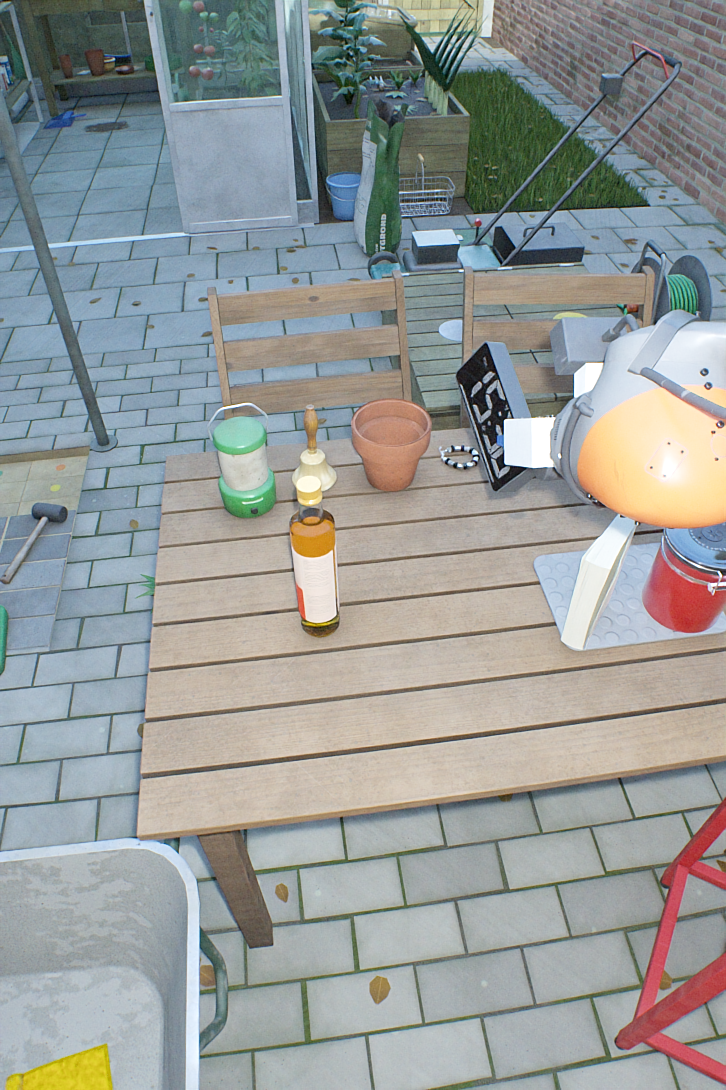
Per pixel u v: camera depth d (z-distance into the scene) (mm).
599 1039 1325
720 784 1682
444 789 922
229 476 1219
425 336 2598
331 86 4535
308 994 1392
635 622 1099
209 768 953
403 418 1323
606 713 995
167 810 906
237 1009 1371
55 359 3018
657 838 1594
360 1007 1374
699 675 1035
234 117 3493
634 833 1603
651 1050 1313
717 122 3886
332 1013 1367
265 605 1136
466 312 1663
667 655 1064
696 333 534
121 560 2206
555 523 1256
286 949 1448
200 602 1142
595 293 1650
